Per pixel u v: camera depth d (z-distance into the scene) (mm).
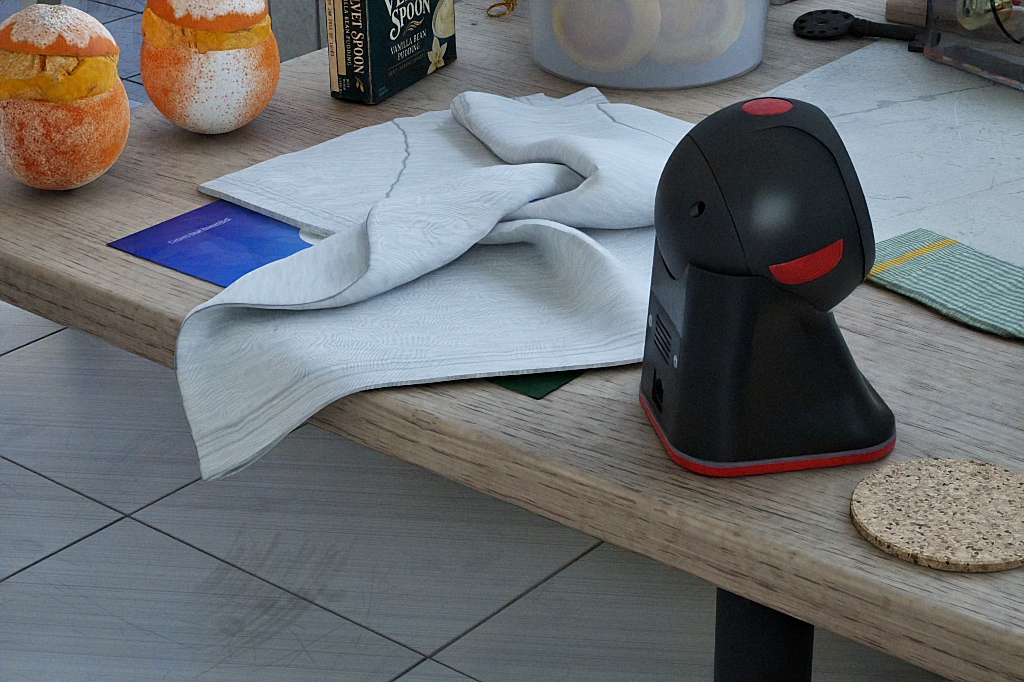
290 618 2128
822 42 1417
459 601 2153
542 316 1001
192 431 971
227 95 1224
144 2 4225
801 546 813
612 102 1308
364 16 1285
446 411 924
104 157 1159
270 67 1239
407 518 2310
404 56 1328
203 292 1047
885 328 996
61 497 2365
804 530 825
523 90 1333
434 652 2071
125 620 2129
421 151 1215
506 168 1093
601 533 873
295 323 995
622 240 1087
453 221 1047
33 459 2450
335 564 2224
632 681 2018
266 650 2075
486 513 2317
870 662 2040
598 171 1071
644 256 1067
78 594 2176
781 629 1311
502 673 2034
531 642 2083
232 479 2398
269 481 2392
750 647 1319
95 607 2153
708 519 834
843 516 834
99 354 2709
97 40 1142
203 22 1205
